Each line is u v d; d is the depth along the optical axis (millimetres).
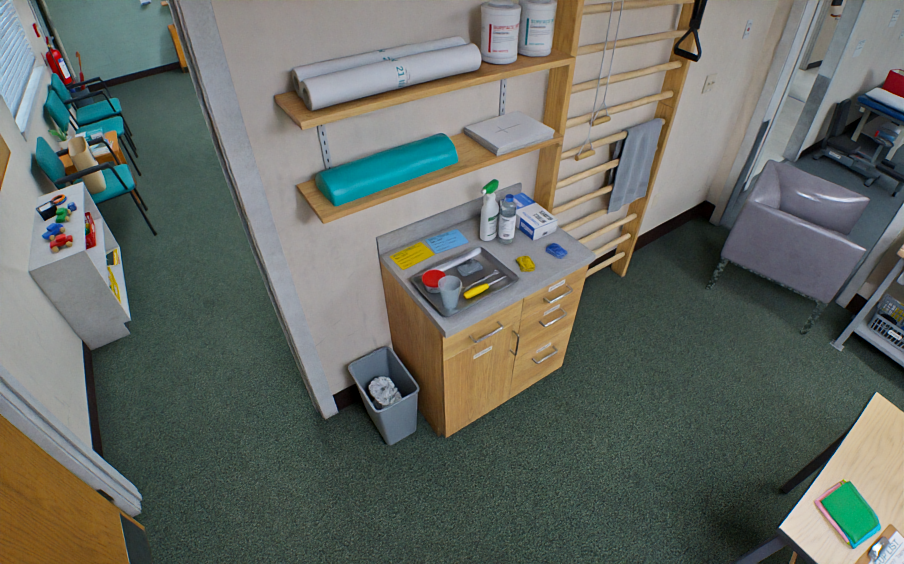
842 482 1289
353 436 2233
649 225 3193
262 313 2814
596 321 2800
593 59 1926
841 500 1229
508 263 1828
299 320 1814
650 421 2302
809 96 3998
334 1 1216
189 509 1935
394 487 2052
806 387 2434
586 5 1607
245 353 2587
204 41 1078
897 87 4236
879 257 2579
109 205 3679
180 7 1004
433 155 1513
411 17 1371
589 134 2006
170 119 4923
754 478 2062
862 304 2776
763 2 2428
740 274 3127
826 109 4165
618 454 2173
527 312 1869
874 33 3884
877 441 1389
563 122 1849
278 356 2578
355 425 2277
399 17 1349
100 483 1671
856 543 1133
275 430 2244
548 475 2100
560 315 2065
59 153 2997
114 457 2089
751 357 2596
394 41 1387
